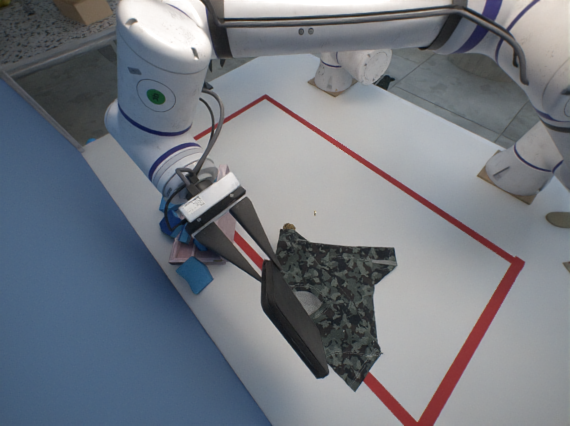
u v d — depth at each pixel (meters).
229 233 0.733
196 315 0.702
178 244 0.795
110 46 3.161
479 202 0.872
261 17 0.332
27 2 1.728
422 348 0.644
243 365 0.635
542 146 0.746
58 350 0.203
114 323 0.307
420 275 0.744
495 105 2.347
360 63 0.937
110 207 0.777
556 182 0.908
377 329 0.670
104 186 0.959
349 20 0.332
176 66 0.263
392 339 0.657
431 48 0.410
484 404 0.581
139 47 0.246
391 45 0.396
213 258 0.761
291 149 1.033
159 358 0.341
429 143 1.030
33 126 0.681
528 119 2.232
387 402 0.588
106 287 0.358
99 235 0.496
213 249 0.366
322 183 0.936
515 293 0.709
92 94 2.622
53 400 0.169
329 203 0.888
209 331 0.679
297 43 0.375
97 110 2.475
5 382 0.152
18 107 0.691
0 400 0.142
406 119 1.111
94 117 2.419
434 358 0.632
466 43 0.388
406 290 0.722
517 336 0.653
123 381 0.244
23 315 0.199
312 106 1.178
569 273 0.735
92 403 0.194
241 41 0.364
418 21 0.363
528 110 2.296
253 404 0.563
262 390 0.607
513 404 0.580
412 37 0.382
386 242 0.803
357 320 0.671
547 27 0.315
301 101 1.201
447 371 0.617
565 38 0.297
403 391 0.598
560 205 0.857
